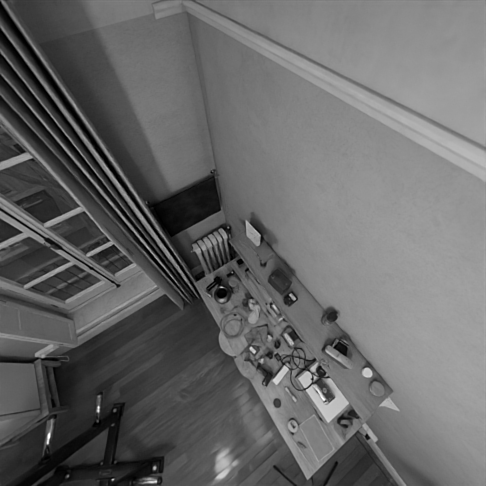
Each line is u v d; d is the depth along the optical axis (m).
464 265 0.557
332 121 0.670
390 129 0.543
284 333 1.784
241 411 2.202
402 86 0.479
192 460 2.038
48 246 1.744
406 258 0.692
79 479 1.964
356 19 0.489
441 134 0.448
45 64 0.679
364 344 1.196
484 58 0.366
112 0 0.885
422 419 1.082
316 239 1.075
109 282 2.461
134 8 0.933
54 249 1.716
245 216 1.799
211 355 2.463
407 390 1.066
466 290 0.584
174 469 2.014
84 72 0.987
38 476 1.348
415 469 1.462
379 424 1.604
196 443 2.097
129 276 2.583
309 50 0.618
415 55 0.436
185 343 2.539
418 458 1.340
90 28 0.905
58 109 0.870
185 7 1.005
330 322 1.256
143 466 1.906
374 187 0.662
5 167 1.257
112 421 2.082
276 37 0.688
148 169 1.495
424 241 0.614
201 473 1.992
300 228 1.151
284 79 0.745
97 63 0.990
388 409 1.350
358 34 0.500
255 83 0.879
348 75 0.563
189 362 2.439
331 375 1.228
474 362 0.673
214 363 2.423
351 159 0.680
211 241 2.285
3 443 1.931
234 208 1.941
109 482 1.962
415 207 0.588
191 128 1.457
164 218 1.793
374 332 1.055
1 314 1.656
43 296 2.079
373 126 0.574
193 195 1.790
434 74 0.427
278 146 0.958
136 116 1.227
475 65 0.378
